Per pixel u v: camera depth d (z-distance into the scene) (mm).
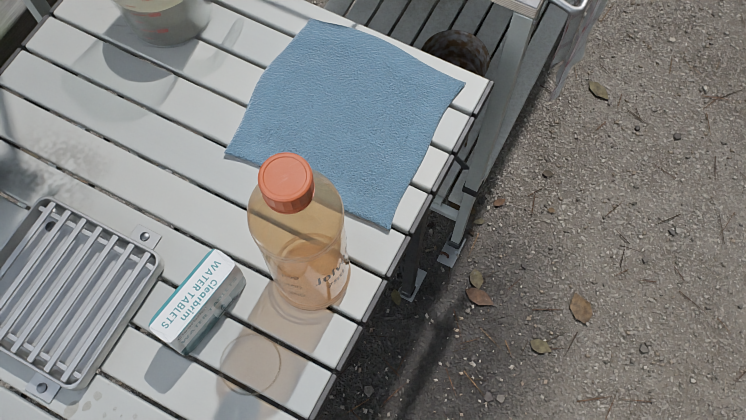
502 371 1462
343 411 1434
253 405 661
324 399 663
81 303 694
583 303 1512
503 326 1498
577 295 1518
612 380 1455
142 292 684
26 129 772
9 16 1663
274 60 797
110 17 827
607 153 1650
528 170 1634
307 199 496
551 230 1579
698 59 1746
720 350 1477
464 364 1468
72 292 698
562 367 1465
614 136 1666
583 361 1469
